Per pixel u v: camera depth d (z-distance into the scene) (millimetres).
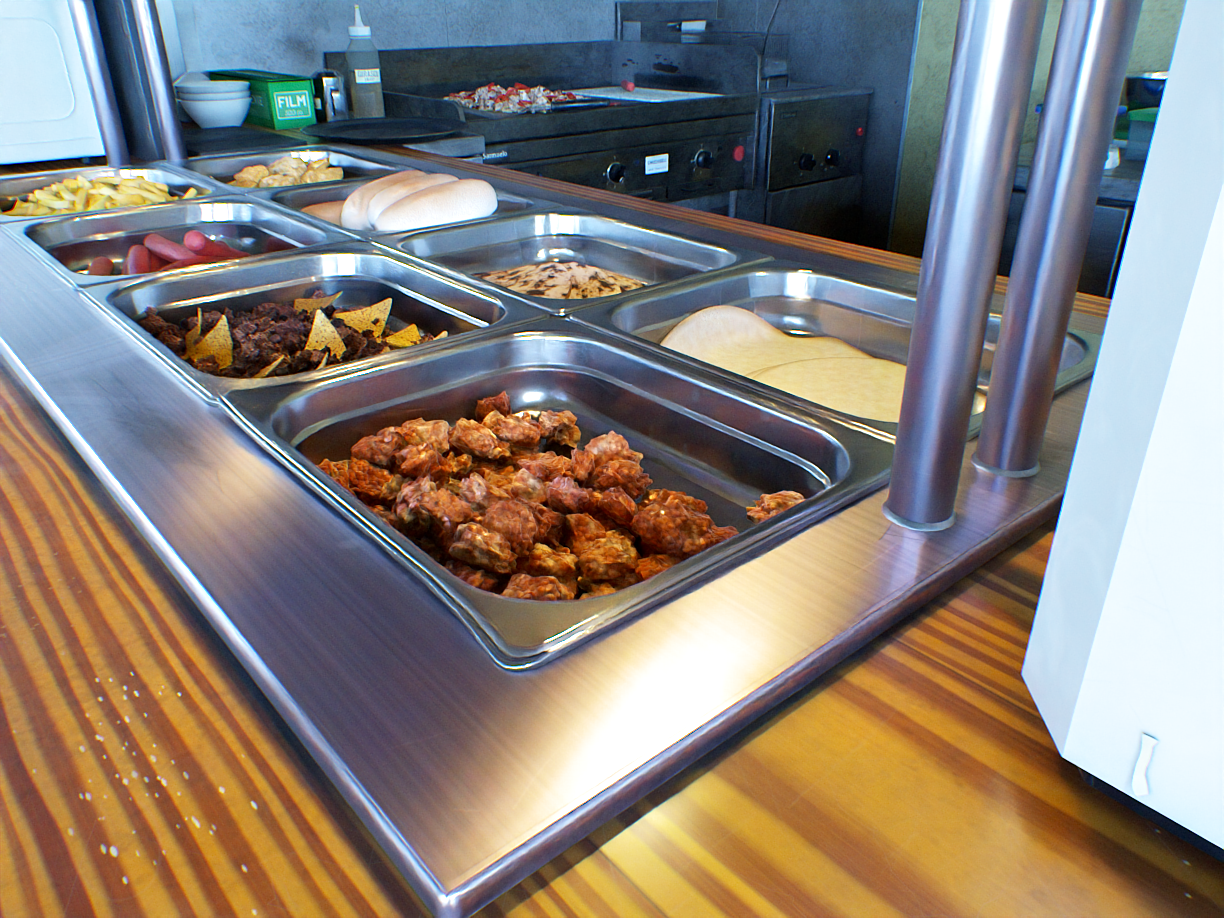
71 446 550
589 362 676
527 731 319
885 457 491
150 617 399
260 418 538
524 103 2132
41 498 495
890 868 283
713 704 330
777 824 298
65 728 339
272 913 270
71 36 1401
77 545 452
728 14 2934
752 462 573
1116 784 282
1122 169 1673
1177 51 238
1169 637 256
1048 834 294
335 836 294
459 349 653
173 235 1110
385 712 328
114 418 558
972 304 390
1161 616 256
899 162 2623
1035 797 307
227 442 528
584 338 673
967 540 429
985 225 375
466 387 661
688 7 2858
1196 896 274
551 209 1068
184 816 302
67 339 688
